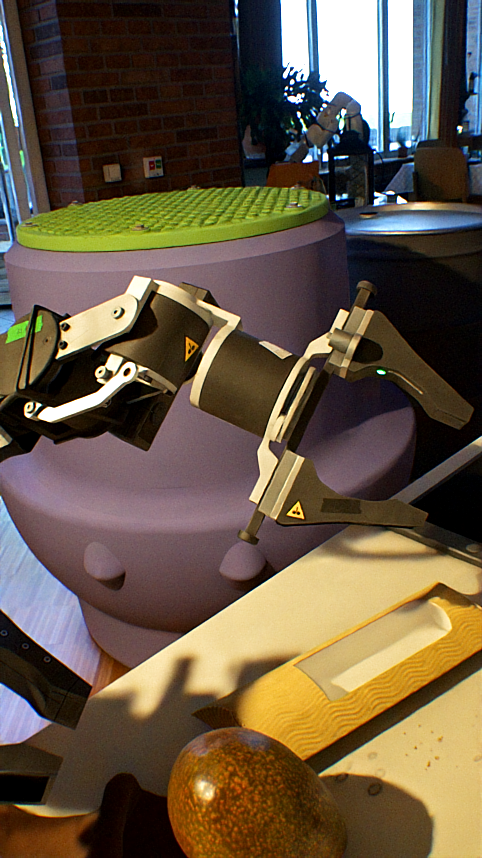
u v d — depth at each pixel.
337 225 1.393
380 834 0.374
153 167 2.969
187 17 2.928
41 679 0.362
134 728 0.456
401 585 0.567
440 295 2.242
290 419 0.416
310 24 5.916
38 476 1.501
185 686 0.486
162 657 0.514
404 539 0.625
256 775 0.325
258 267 1.225
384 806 0.389
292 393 0.426
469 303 2.288
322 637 0.520
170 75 2.947
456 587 0.559
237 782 0.322
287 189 1.600
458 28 6.809
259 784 0.322
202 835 0.317
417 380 0.426
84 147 2.763
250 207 1.392
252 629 0.534
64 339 0.453
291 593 0.570
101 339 0.432
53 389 0.466
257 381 0.419
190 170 3.143
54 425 0.523
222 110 3.180
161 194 1.725
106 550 1.382
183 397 1.275
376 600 0.553
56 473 1.464
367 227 2.409
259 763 0.330
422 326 2.273
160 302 0.434
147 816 0.393
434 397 0.423
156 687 0.488
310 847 0.324
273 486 0.424
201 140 3.145
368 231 2.204
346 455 1.465
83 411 0.434
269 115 4.245
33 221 1.456
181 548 1.346
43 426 0.513
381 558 0.602
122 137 2.871
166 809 0.397
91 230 1.264
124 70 2.796
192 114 3.075
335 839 0.337
